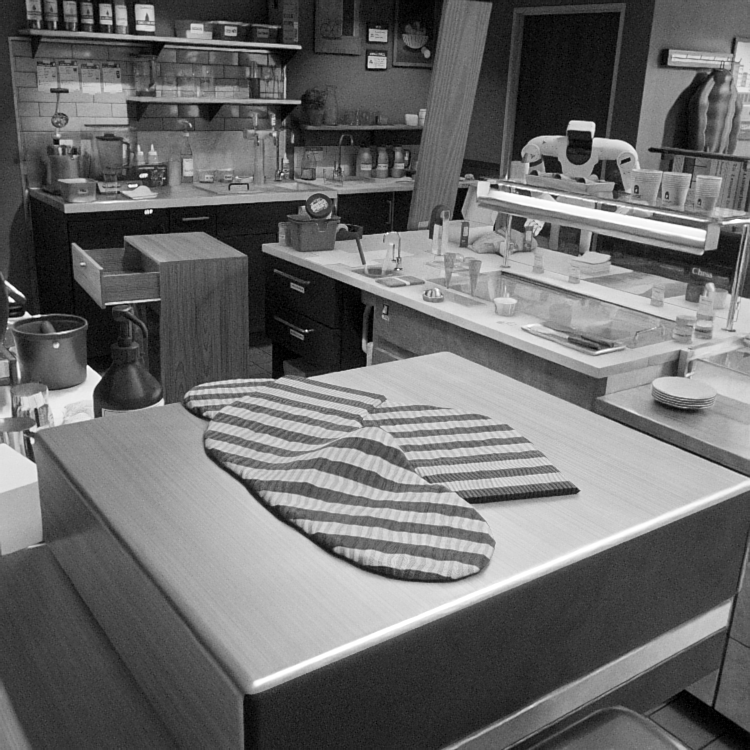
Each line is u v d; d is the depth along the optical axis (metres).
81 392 1.879
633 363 2.412
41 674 0.392
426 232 4.209
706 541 0.432
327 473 0.413
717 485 0.441
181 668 0.329
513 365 2.638
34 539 1.282
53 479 0.449
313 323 3.532
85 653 0.407
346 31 5.636
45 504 0.474
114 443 0.460
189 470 0.433
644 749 0.355
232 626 0.314
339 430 0.469
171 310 3.595
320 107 5.569
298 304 3.607
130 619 0.375
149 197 4.597
